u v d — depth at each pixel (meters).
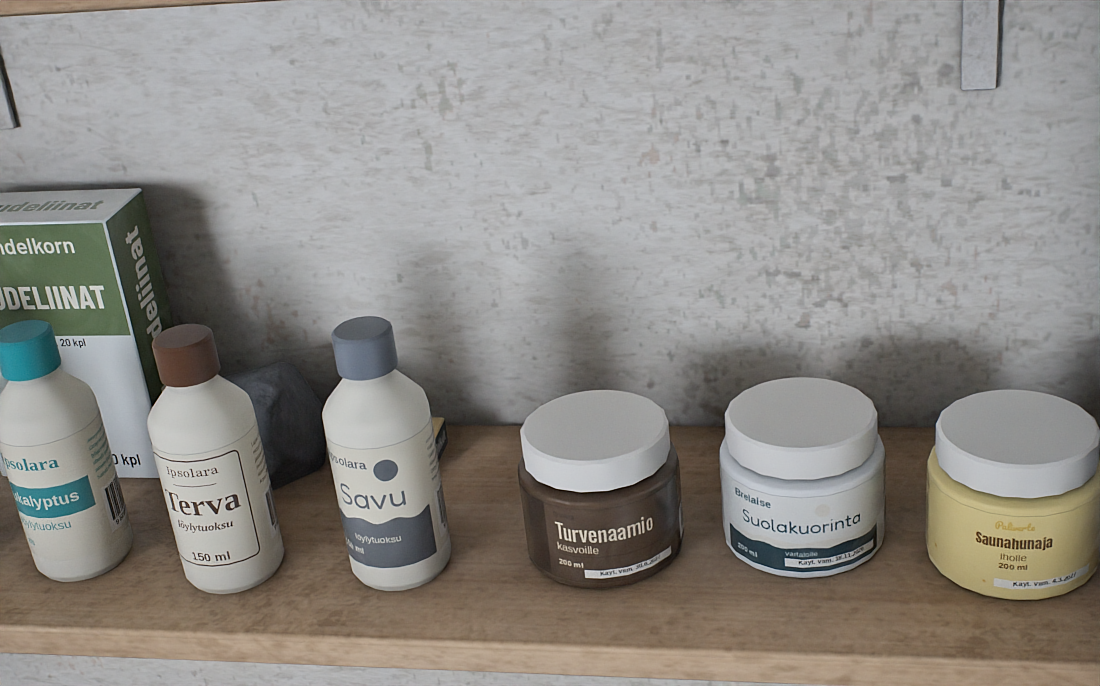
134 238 0.753
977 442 0.618
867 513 0.647
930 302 0.732
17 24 0.752
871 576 0.651
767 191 0.721
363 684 0.915
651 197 0.733
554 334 0.778
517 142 0.733
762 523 0.647
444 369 0.800
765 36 0.686
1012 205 0.702
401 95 0.732
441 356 0.797
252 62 0.738
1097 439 0.612
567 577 0.662
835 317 0.745
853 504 0.639
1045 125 0.682
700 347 0.766
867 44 0.680
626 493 0.643
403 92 0.731
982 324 0.732
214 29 0.734
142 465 0.788
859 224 0.720
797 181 0.716
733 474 0.651
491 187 0.746
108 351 0.758
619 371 0.781
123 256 0.742
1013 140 0.688
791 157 0.711
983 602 0.627
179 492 0.662
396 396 0.643
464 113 0.731
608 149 0.726
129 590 0.698
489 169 0.742
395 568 0.668
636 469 0.642
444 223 0.760
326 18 0.721
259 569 0.687
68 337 0.758
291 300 0.798
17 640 0.684
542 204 0.745
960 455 0.613
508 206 0.749
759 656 0.613
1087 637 0.600
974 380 0.747
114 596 0.695
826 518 0.637
